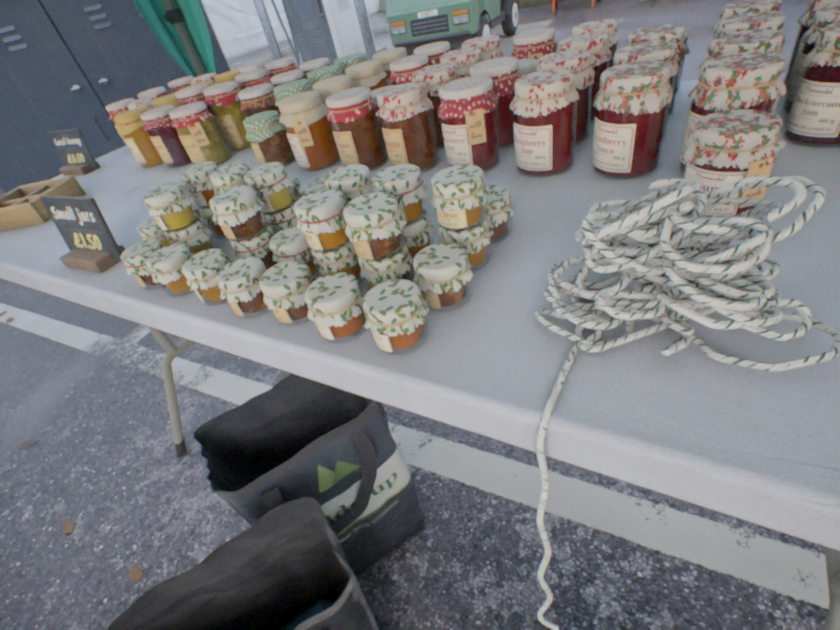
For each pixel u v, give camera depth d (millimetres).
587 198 496
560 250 429
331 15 5096
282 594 728
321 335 400
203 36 1819
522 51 728
